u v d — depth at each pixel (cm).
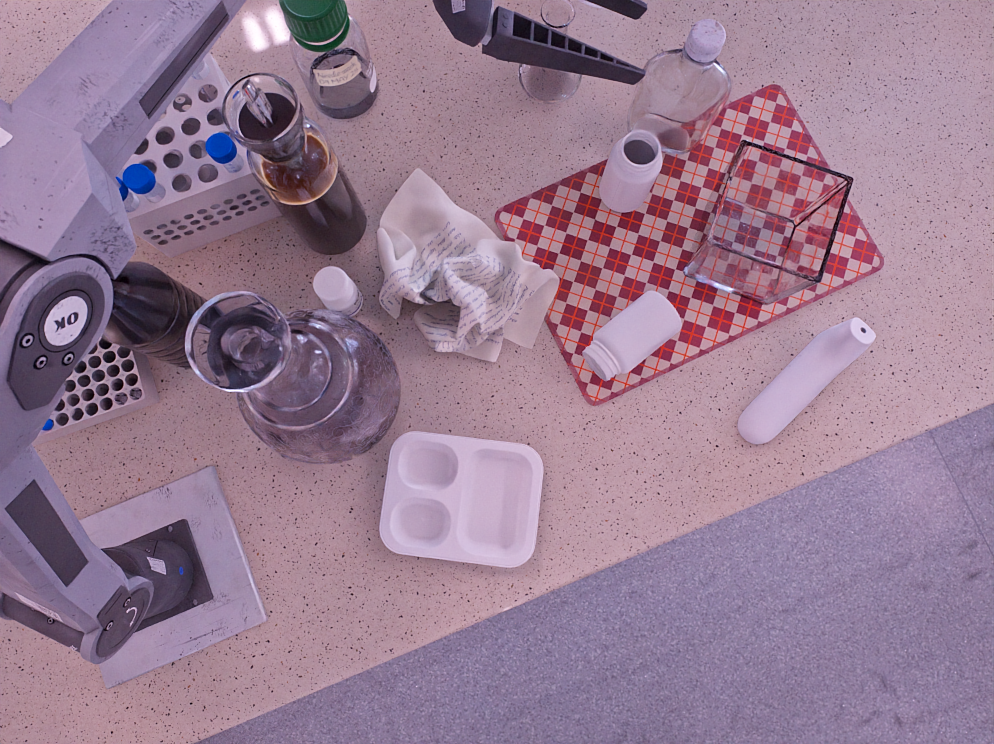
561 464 63.1
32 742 59.4
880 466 152.1
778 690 144.7
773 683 145.0
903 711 144.0
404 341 64.9
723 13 70.3
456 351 63.3
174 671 60.3
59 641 46.4
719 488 62.7
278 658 60.4
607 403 63.9
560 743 143.2
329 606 61.1
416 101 68.8
